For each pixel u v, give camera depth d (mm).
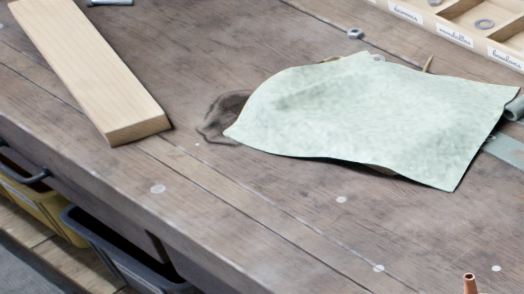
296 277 1157
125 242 1976
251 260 1177
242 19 1475
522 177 1243
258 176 1265
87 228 1815
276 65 1404
